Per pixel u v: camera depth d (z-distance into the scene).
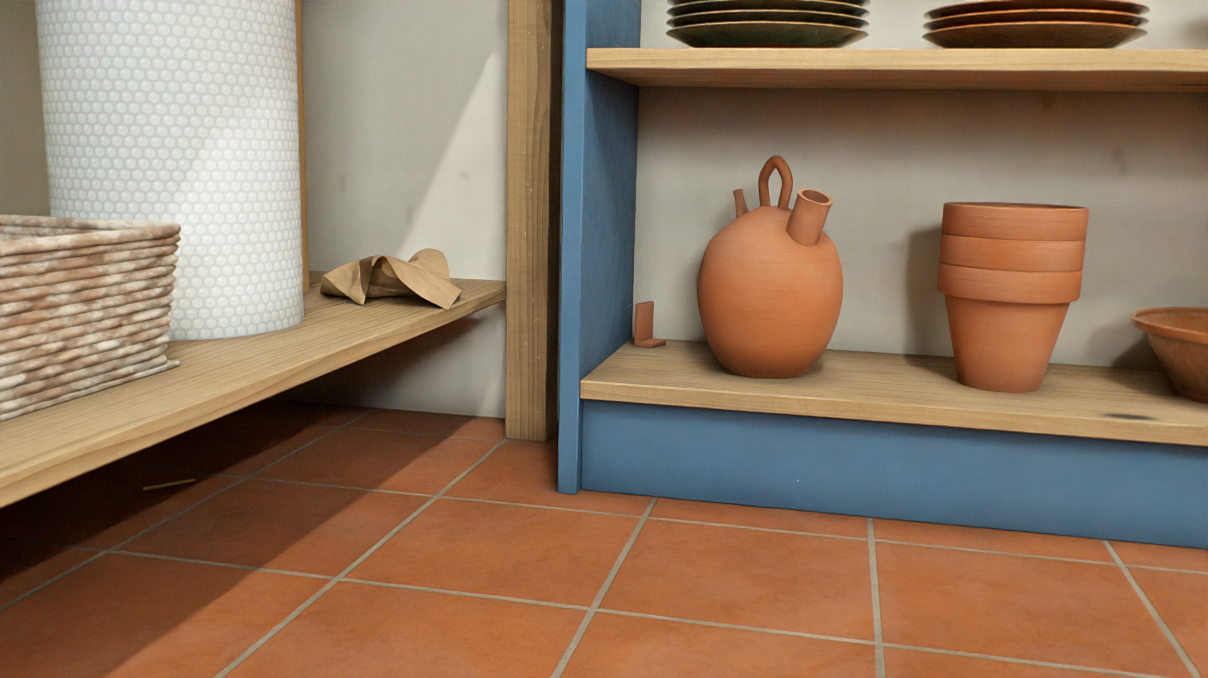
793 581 1.005
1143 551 1.106
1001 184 1.380
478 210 1.548
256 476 1.285
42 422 0.687
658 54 1.139
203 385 0.803
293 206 1.066
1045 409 1.135
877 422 1.169
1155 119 1.326
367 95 1.556
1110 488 1.126
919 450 1.164
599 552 1.067
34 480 0.603
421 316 1.161
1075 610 0.955
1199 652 0.878
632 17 1.388
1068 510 1.139
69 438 0.651
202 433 1.470
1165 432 1.089
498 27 1.495
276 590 0.957
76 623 0.882
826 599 0.966
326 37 1.555
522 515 1.170
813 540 1.115
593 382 1.220
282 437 1.460
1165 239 1.347
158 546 1.054
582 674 0.816
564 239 1.194
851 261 1.440
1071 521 1.141
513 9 1.375
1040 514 1.147
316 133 1.585
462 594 0.958
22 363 0.696
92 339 0.756
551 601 0.947
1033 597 0.981
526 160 1.406
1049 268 1.155
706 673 0.822
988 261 1.169
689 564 1.041
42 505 1.165
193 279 0.980
